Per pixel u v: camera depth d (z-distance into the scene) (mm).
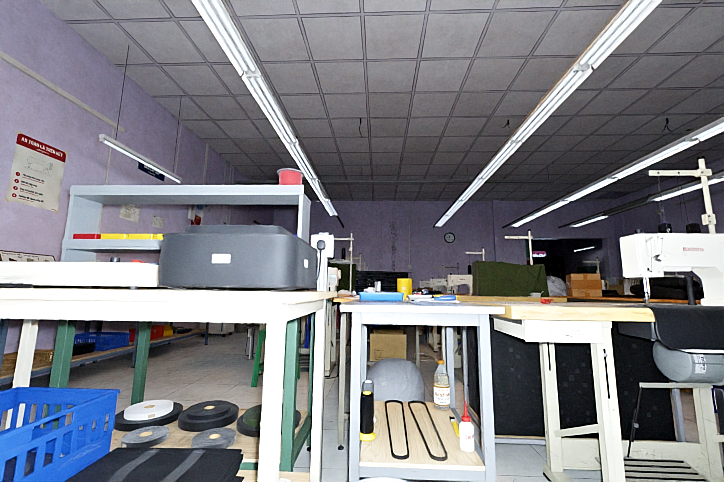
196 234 644
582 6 2835
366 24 3057
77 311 643
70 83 3131
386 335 3369
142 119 4083
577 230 8735
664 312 981
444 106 4399
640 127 4883
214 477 858
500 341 1589
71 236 1326
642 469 1259
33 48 2795
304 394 2441
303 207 1300
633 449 1364
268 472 581
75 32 3179
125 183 3816
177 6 2887
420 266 8778
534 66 3597
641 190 7868
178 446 1257
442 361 1398
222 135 5317
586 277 3698
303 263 717
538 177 7079
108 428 1053
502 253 8633
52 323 2972
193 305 634
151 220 4255
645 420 1506
